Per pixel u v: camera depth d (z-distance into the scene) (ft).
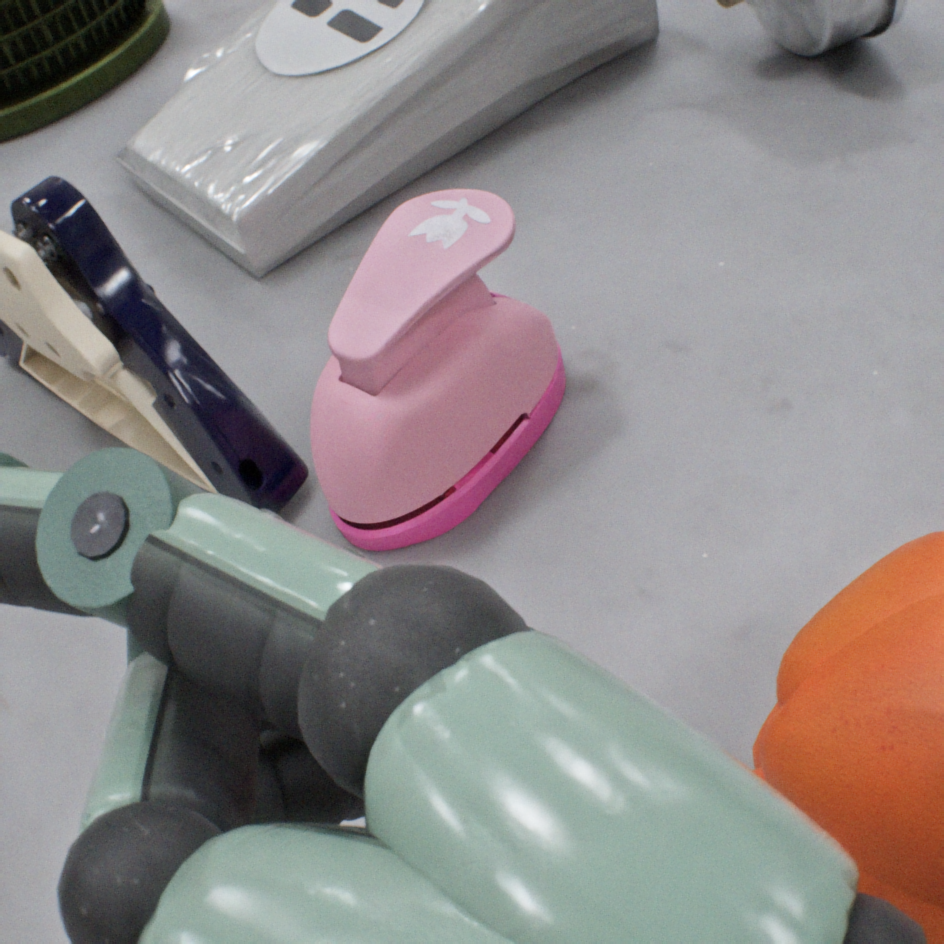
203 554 0.312
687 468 0.917
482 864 0.241
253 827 0.275
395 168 1.184
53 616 0.944
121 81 1.480
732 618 0.827
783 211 1.081
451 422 0.866
